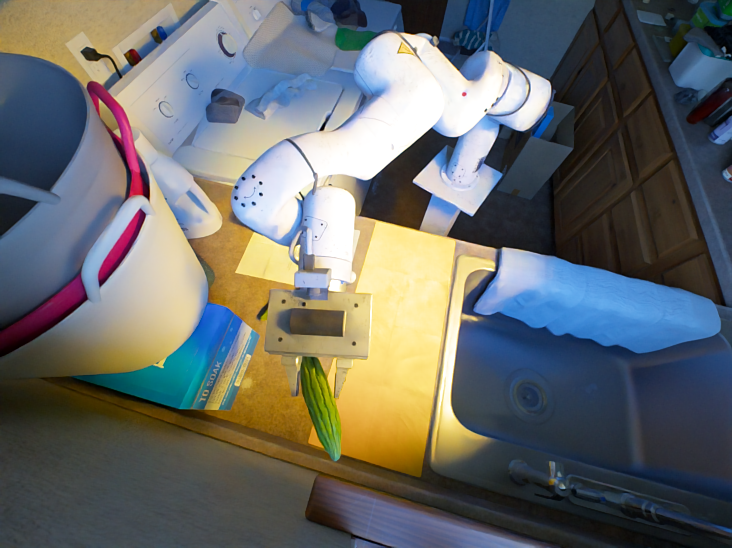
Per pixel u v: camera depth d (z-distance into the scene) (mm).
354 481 473
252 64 1135
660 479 756
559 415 898
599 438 872
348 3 1255
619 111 1506
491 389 925
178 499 237
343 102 1058
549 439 866
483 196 875
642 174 1232
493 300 844
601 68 1739
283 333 362
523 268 747
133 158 289
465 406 899
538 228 1991
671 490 563
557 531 454
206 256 760
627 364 963
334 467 480
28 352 236
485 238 1936
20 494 175
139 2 875
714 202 922
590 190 1562
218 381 521
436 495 470
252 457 450
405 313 709
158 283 331
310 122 1002
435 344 679
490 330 1011
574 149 1830
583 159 1706
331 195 372
